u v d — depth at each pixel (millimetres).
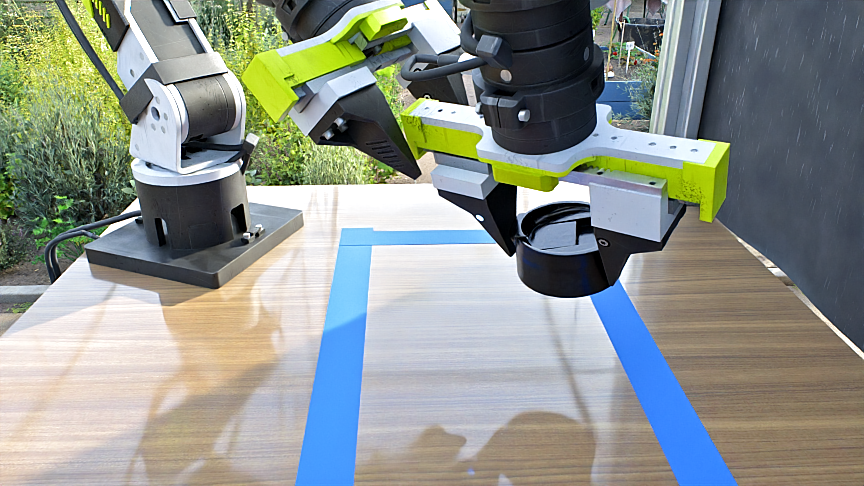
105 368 449
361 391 426
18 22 4825
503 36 299
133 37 522
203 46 558
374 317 507
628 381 435
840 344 473
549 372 444
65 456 375
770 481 357
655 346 471
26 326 496
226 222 585
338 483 356
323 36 399
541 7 287
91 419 403
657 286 549
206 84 539
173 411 409
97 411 409
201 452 377
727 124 653
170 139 532
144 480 358
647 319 504
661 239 332
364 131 398
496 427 396
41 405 414
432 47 445
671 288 546
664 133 710
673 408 411
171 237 573
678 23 662
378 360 457
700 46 672
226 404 415
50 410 410
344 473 362
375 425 397
